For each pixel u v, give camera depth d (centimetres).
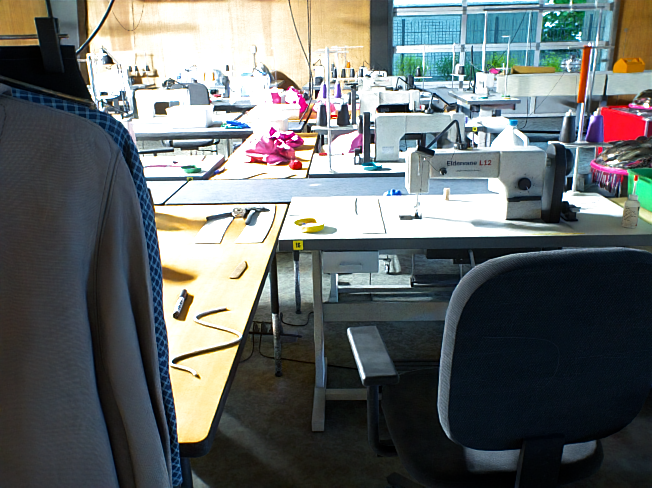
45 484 73.9
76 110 66.7
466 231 186.7
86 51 1020.4
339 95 416.9
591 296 99.8
